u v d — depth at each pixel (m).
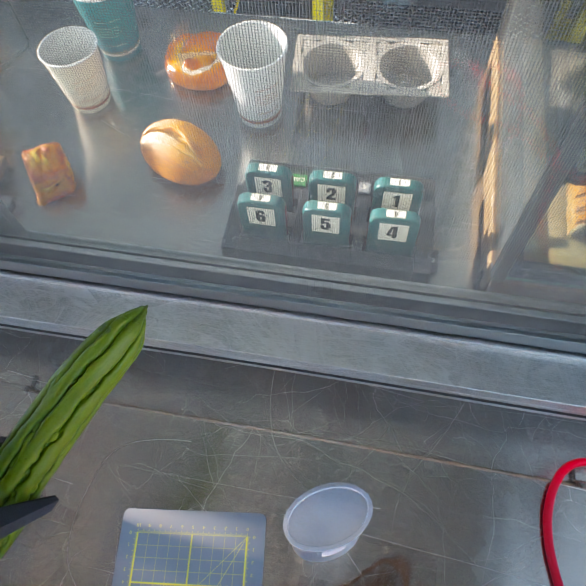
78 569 0.506
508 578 0.488
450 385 0.506
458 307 0.483
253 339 0.535
